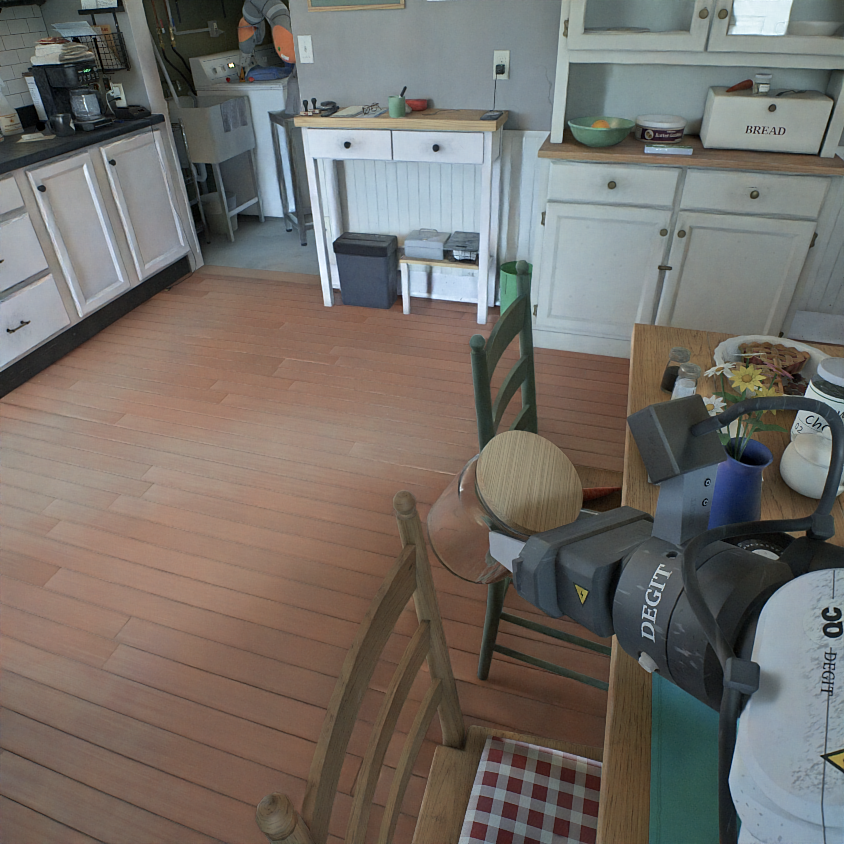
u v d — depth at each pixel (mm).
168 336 3039
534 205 2863
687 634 307
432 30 2560
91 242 2877
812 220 2168
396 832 1221
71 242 2765
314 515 1978
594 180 2308
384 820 690
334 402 2507
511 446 502
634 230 2378
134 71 3074
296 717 1428
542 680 1485
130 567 1820
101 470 2200
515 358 2747
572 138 2456
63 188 2674
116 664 1553
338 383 2625
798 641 248
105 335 3075
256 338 2986
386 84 2747
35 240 2572
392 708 686
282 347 2902
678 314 2517
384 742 675
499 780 857
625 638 351
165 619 1664
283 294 3401
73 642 1609
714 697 302
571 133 2538
